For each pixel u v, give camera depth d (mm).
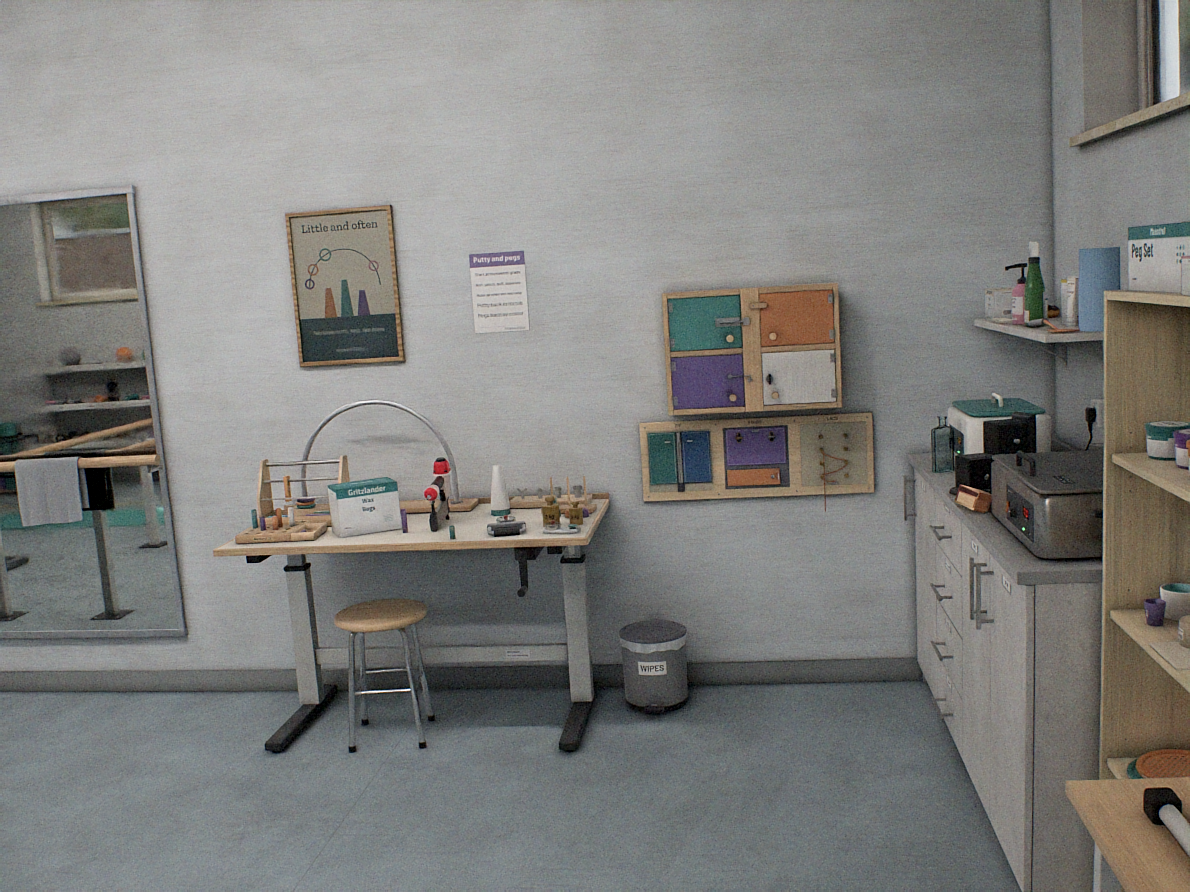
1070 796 1780
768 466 4210
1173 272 2092
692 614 4359
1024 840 2615
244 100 4262
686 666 4208
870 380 4134
